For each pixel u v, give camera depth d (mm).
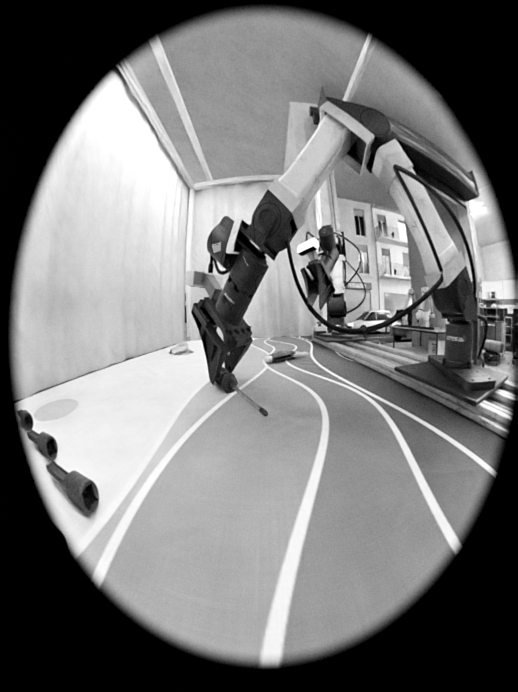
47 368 246
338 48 1100
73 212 293
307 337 1202
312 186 272
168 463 150
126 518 81
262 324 1323
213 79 1709
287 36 1073
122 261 588
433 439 134
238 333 348
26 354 166
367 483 118
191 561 69
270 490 129
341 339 763
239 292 323
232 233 315
